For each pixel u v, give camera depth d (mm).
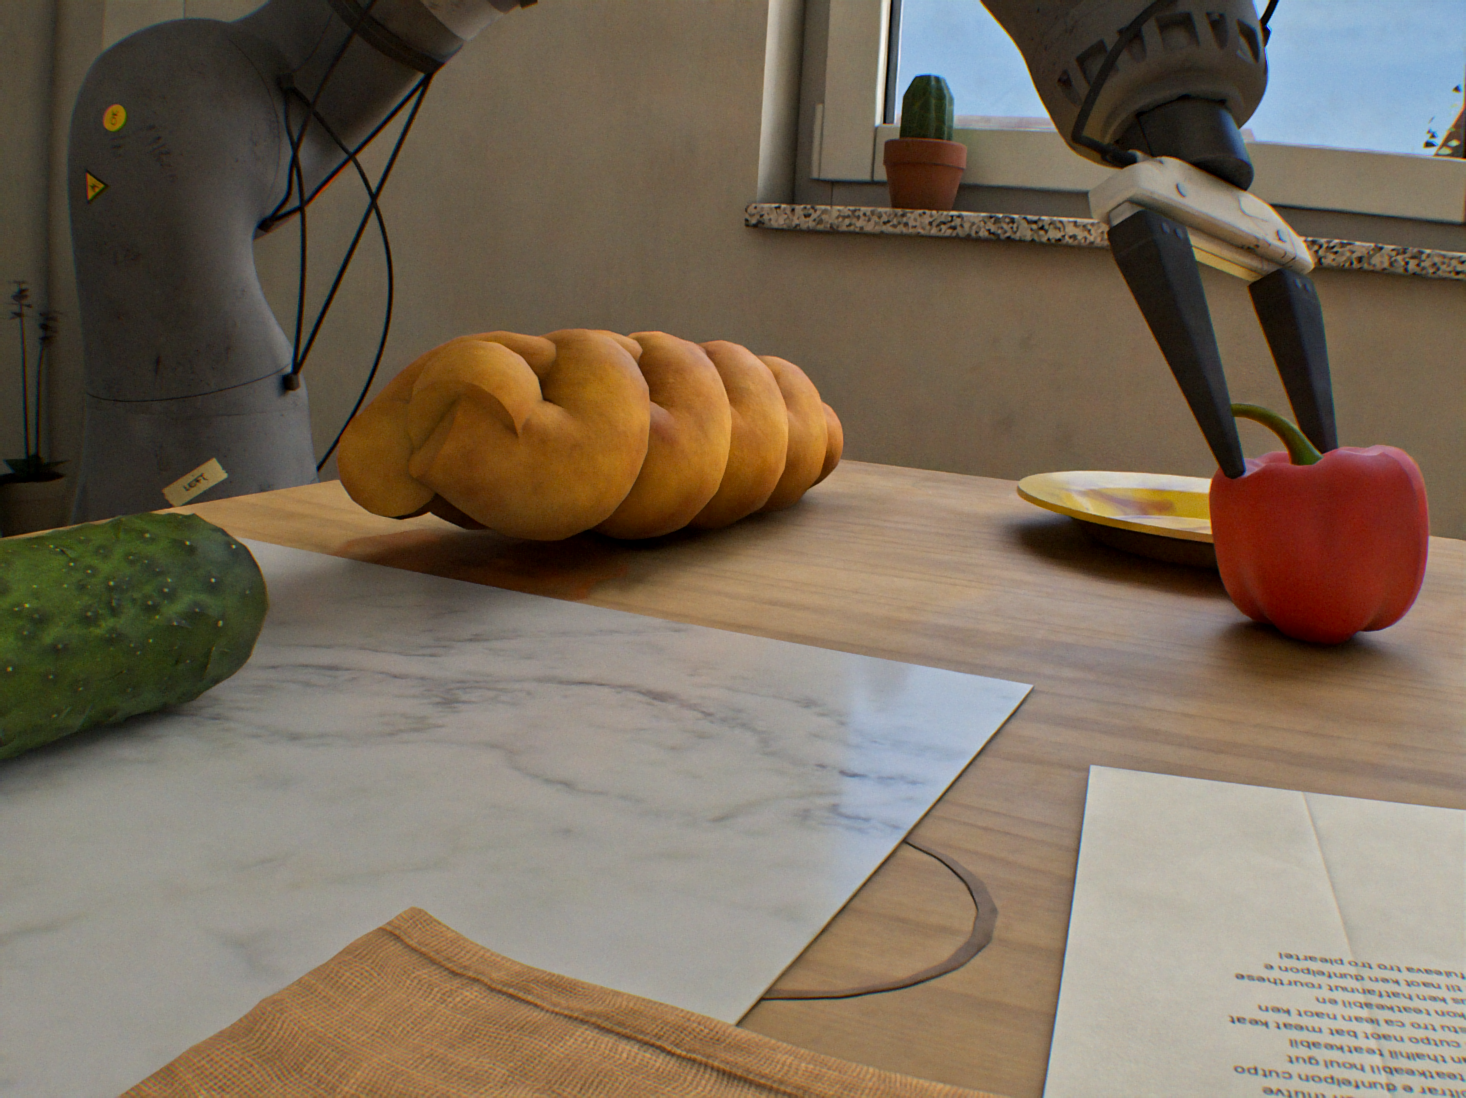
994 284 1310
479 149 1548
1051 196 1366
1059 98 502
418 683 328
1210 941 213
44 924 186
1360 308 1159
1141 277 441
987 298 1315
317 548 483
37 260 1933
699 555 516
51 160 1915
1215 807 276
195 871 212
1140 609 469
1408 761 312
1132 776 294
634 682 342
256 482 858
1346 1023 185
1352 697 368
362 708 305
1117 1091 168
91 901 196
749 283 1425
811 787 277
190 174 772
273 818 238
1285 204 1244
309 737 283
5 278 1880
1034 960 207
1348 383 1176
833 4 1410
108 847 217
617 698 328
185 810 237
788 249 1399
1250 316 1206
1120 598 485
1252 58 478
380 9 779
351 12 780
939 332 1343
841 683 353
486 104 1534
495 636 376
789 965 202
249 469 854
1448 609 500
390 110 883
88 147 759
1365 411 1173
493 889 218
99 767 252
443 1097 151
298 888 211
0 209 1847
